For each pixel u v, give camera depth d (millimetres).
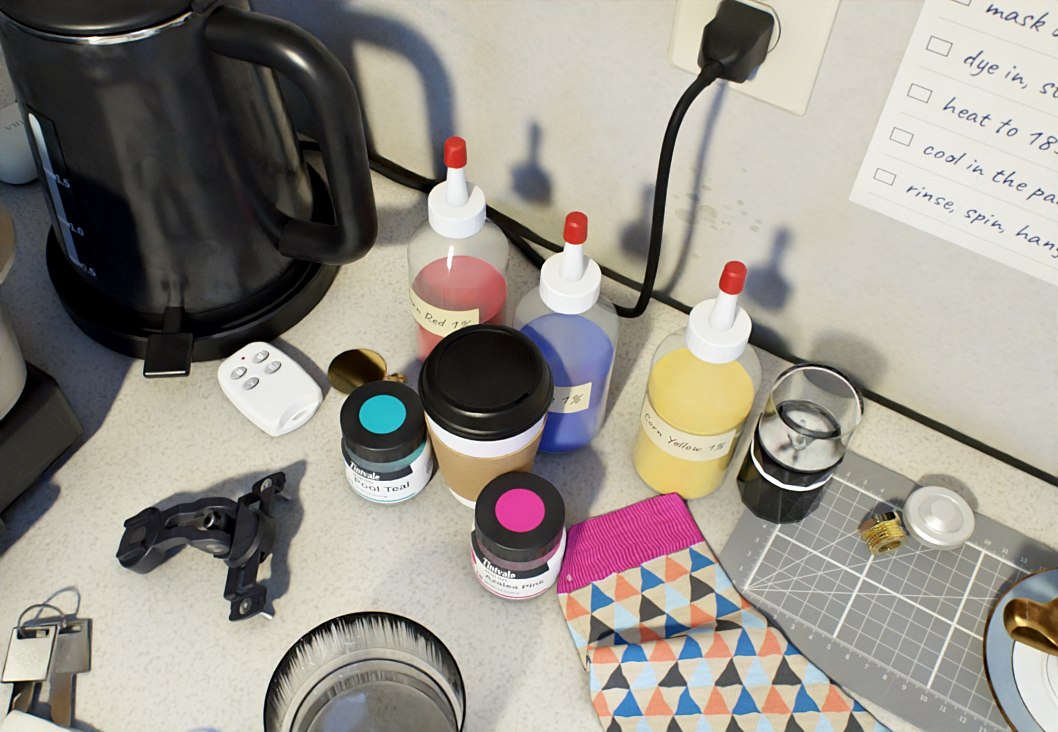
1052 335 568
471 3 624
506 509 535
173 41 513
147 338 636
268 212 616
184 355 607
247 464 614
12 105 740
